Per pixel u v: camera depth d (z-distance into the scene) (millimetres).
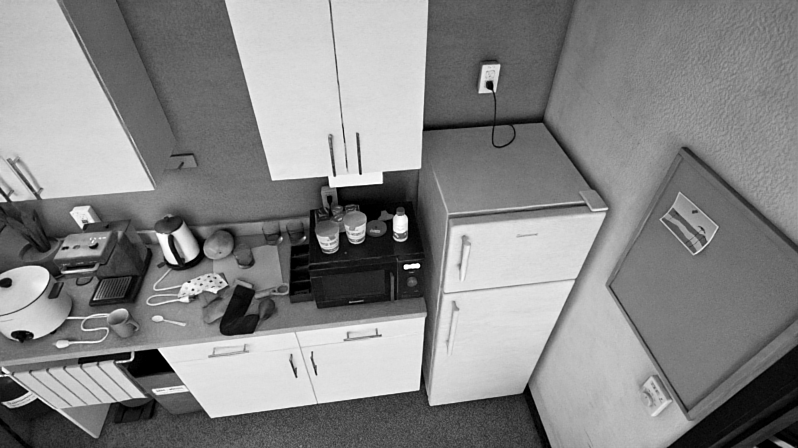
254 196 1991
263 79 1291
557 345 1984
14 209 1783
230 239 1985
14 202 1835
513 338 1961
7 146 1326
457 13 1542
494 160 1654
